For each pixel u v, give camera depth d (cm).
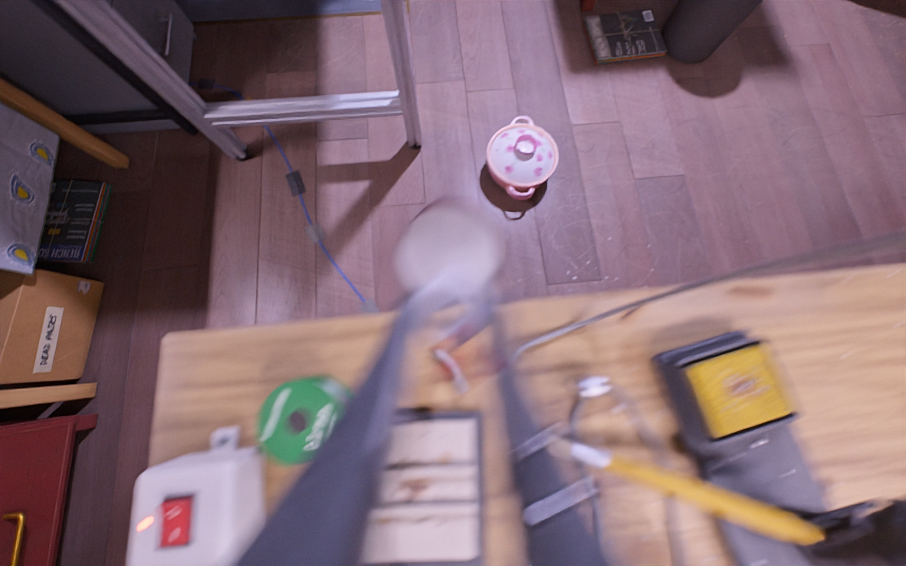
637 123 124.3
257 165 117.4
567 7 136.7
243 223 112.3
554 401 25.0
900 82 130.9
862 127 125.7
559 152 120.8
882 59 133.4
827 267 112.4
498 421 6.8
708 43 121.8
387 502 22.2
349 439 5.3
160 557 18.9
